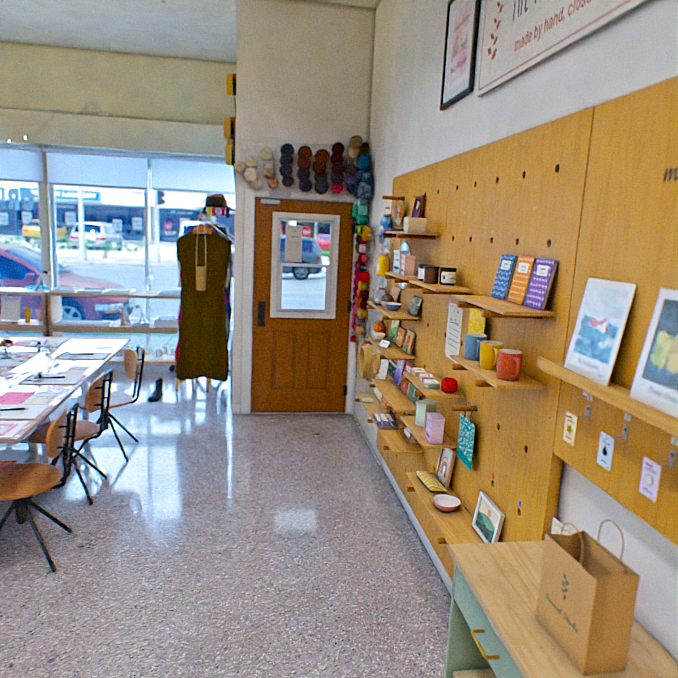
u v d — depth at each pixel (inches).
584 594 50.57
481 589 62.58
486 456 91.73
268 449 182.03
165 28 226.46
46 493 145.86
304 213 205.18
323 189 199.08
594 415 63.15
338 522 138.38
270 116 197.68
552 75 77.92
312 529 134.56
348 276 212.09
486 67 98.46
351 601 108.97
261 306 207.92
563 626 53.45
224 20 214.54
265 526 134.89
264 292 208.58
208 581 112.98
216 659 92.74
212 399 231.66
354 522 138.75
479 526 90.89
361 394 165.57
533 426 76.70
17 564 115.51
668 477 51.81
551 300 72.73
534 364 76.77
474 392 97.19
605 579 49.72
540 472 74.61
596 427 62.74
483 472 92.78
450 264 110.32
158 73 264.96
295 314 211.34
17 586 108.64
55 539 125.16
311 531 133.64
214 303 213.10
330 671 91.37
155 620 101.16
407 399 129.64
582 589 50.85
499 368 74.36
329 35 195.70
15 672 88.12
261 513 140.94
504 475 85.12
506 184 86.44
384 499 151.55
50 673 88.26
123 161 267.05
